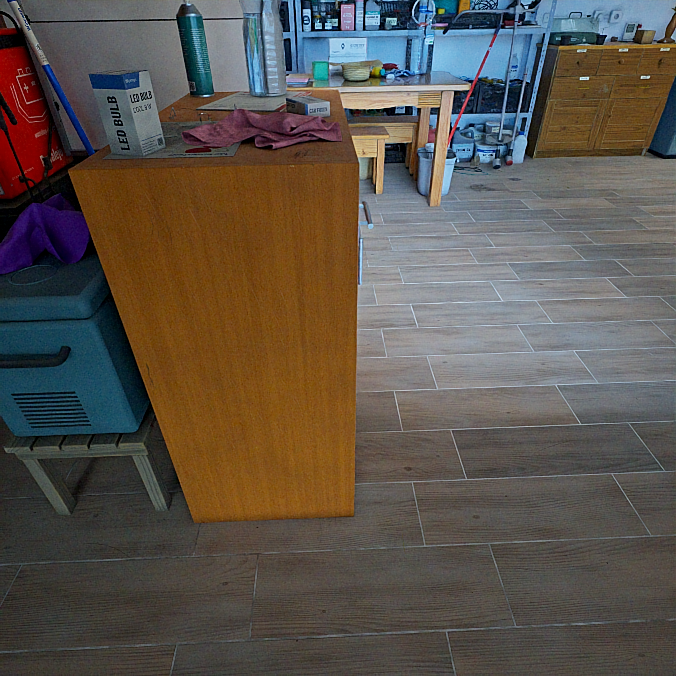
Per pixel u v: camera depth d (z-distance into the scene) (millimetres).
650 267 2396
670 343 1854
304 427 1019
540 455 1399
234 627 1019
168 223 725
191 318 834
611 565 1121
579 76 3741
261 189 698
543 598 1060
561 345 1853
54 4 1375
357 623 1022
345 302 826
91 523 1232
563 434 1467
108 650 985
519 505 1259
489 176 3734
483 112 3938
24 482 1343
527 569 1115
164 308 819
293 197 708
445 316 2040
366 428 1499
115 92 676
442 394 1627
